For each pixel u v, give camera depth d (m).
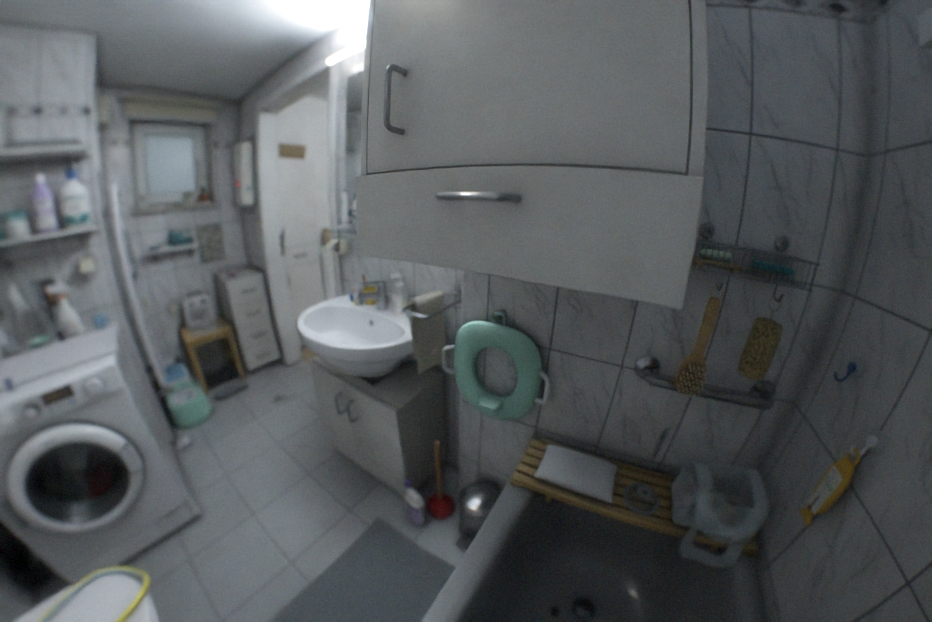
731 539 0.445
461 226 0.374
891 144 0.240
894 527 0.146
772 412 0.520
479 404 0.892
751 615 0.290
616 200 0.276
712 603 0.388
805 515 0.303
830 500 0.263
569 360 0.777
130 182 1.188
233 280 1.714
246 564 0.719
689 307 0.589
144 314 1.074
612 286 0.300
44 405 0.375
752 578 0.358
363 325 1.199
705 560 0.487
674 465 0.682
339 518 1.015
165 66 0.952
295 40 1.086
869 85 0.261
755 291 0.503
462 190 0.360
